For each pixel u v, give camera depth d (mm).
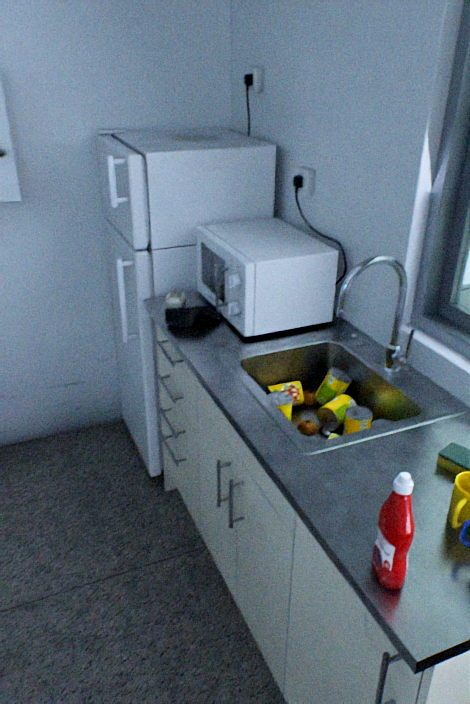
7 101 2319
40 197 2513
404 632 997
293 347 1898
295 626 1512
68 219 2595
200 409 1945
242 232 2104
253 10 2320
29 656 1959
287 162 2280
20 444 2957
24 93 2330
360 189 1883
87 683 1879
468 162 1601
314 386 1987
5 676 1900
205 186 2189
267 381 1904
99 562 2301
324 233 2124
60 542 2391
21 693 1852
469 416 1562
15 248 2562
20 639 2013
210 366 1787
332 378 1849
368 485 1318
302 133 2144
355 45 1785
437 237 1689
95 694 1849
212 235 2077
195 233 2252
